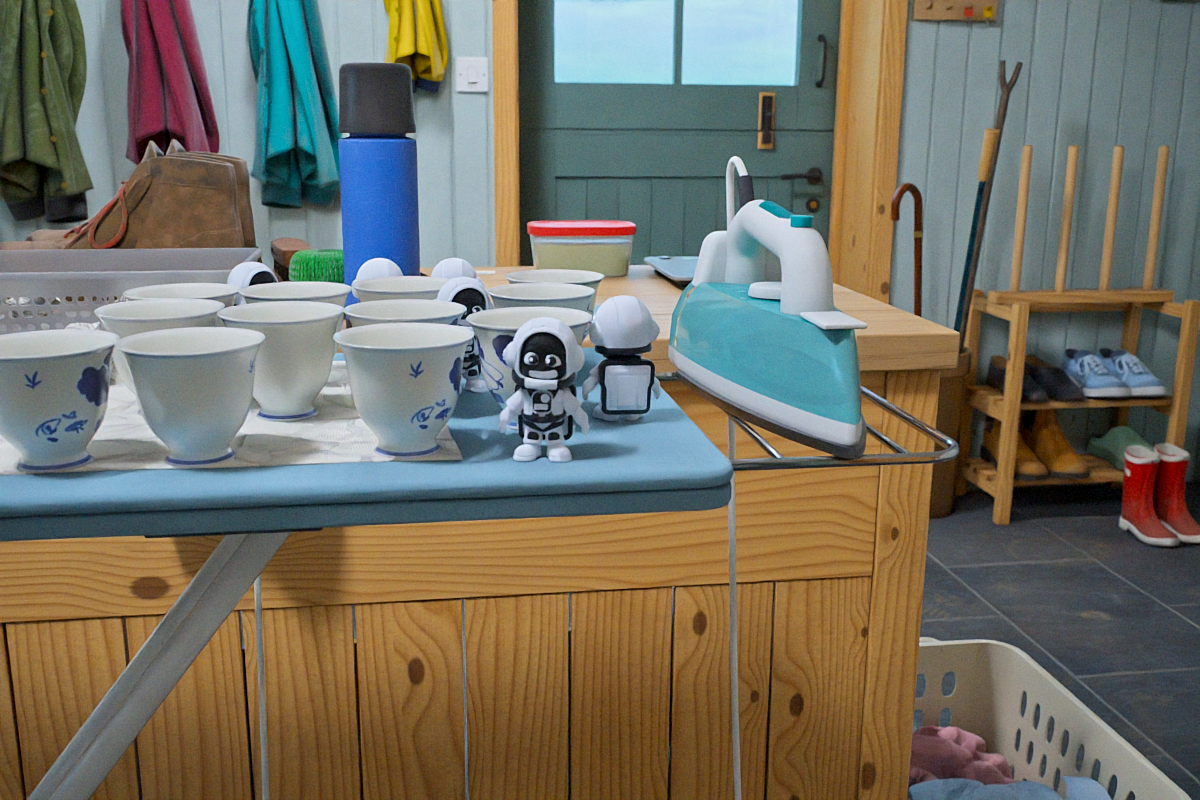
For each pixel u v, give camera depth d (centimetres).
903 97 325.4
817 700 132.9
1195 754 210.0
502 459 69.3
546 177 340.5
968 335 341.5
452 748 127.2
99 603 117.2
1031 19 326.0
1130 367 336.1
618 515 123.7
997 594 280.1
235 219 141.3
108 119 295.2
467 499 66.0
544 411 68.3
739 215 93.0
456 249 315.9
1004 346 347.7
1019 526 327.0
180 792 123.5
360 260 115.3
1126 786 160.8
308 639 121.7
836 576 129.4
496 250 316.1
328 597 120.8
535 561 123.4
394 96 112.4
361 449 70.8
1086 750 170.3
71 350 69.5
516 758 128.7
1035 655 248.2
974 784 166.6
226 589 76.3
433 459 68.9
